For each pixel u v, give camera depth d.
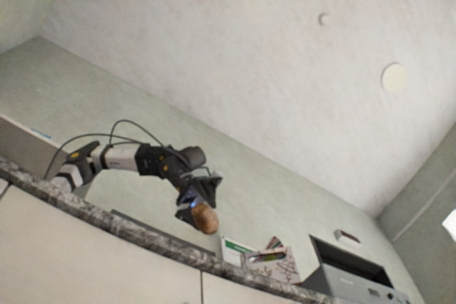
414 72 2.709
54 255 0.465
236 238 1.767
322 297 0.742
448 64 2.673
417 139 3.046
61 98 1.883
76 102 1.948
